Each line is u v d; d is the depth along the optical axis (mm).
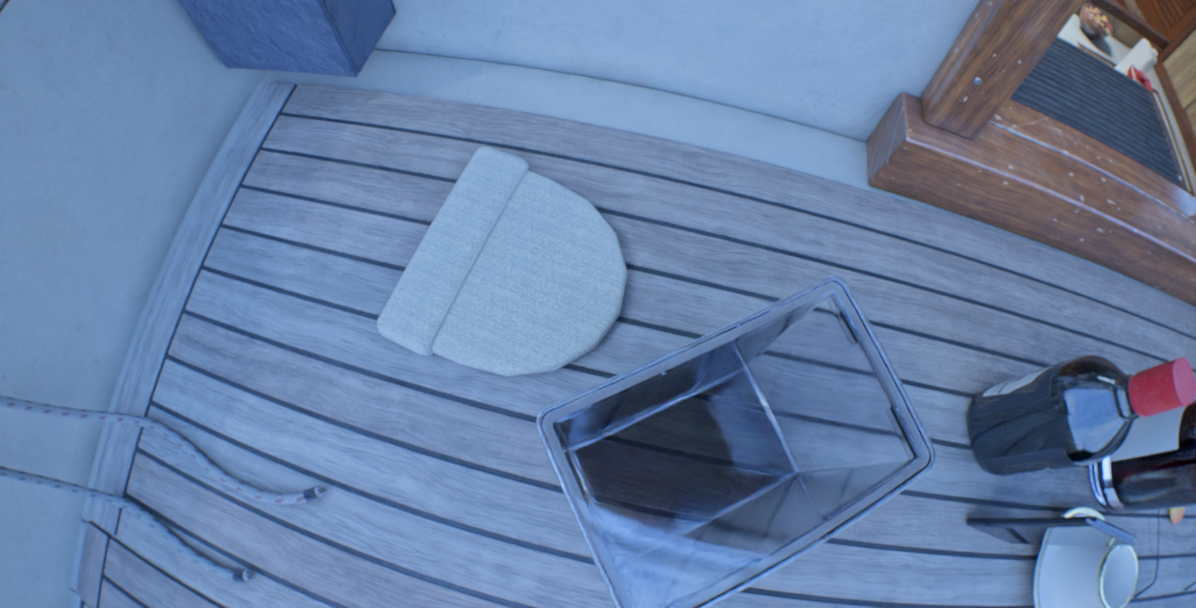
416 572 391
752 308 476
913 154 464
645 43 515
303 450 421
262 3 404
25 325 320
